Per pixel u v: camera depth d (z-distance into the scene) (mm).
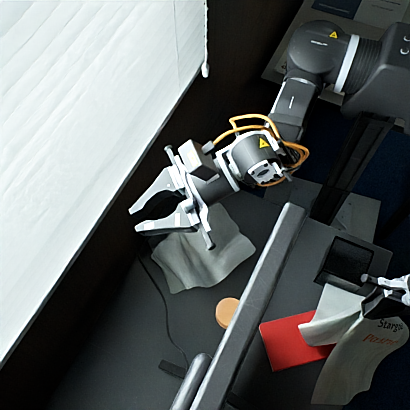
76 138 556
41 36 442
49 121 507
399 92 831
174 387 859
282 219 421
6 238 519
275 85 1431
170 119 947
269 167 628
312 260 969
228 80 1235
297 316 912
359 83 850
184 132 1068
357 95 868
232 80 1273
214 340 896
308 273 956
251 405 819
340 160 1090
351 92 878
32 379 854
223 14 986
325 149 2197
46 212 580
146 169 938
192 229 653
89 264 869
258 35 1334
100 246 882
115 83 593
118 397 853
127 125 672
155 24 637
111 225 889
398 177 2126
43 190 546
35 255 583
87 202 663
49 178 551
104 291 1014
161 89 753
